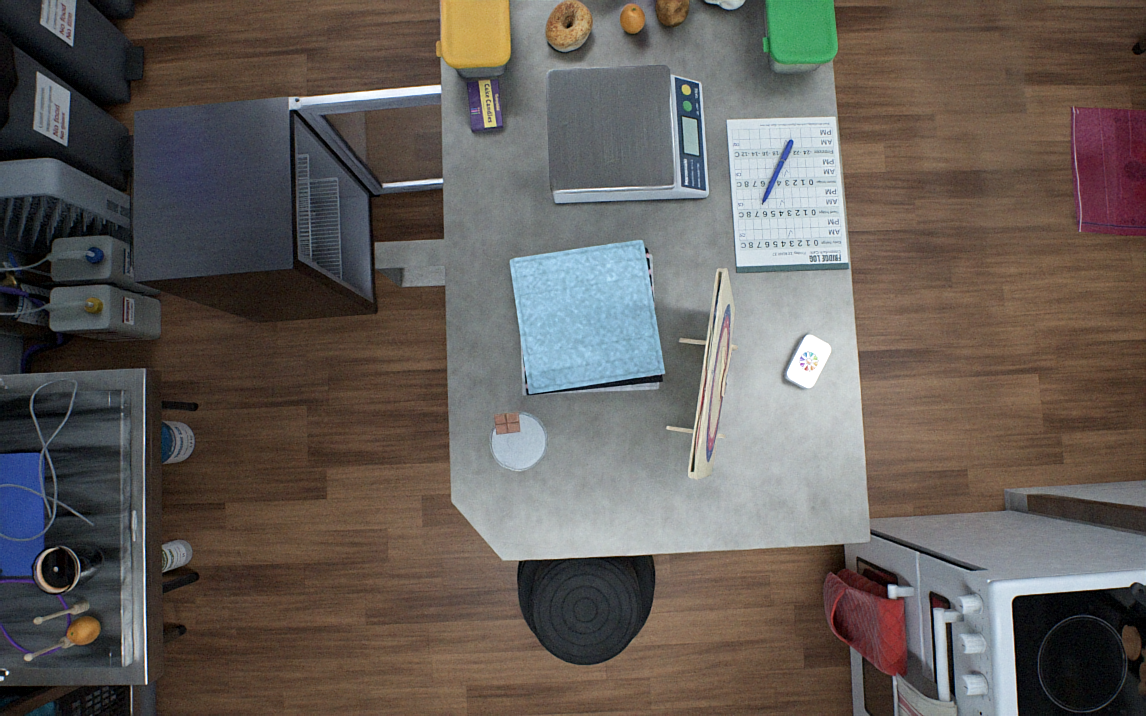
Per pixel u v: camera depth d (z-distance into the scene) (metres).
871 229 2.135
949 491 2.070
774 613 2.039
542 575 1.655
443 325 2.106
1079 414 2.090
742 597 2.043
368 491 2.065
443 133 1.226
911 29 2.190
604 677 2.023
